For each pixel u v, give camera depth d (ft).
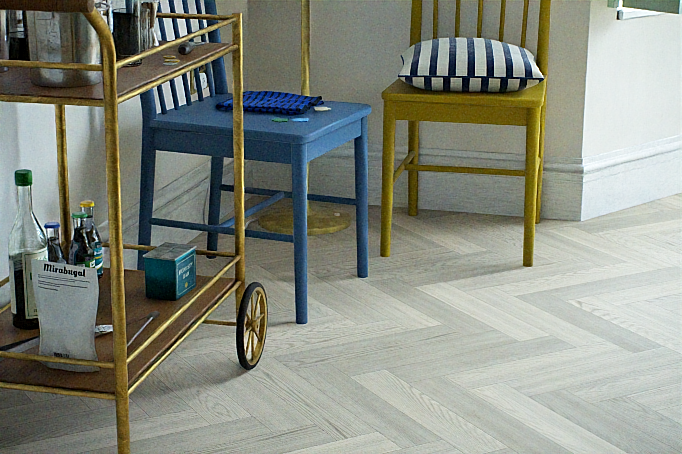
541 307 11.026
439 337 10.341
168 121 10.638
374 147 13.954
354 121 11.203
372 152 13.945
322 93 13.979
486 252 12.488
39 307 7.899
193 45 8.720
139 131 11.584
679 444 8.536
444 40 12.300
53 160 10.112
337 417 8.893
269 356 9.933
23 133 9.639
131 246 9.688
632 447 8.488
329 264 12.098
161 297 9.099
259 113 10.967
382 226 12.256
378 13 13.605
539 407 9.076
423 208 13.947
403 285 11.543
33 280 7.887
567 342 10.259
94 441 8.510
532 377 9.584
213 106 11.239
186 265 9.172
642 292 11.413
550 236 13.011
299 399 9.174
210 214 12.115
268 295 11.262
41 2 6.703
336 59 13.845
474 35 13.404
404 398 9.205
